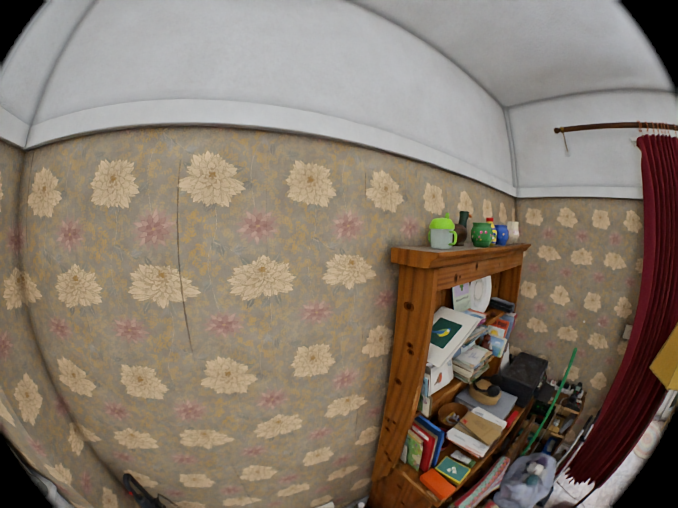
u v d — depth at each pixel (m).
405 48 0.742
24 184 0.190
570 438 0.628
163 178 0.430
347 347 0.712
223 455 0.525
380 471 0.798
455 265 0.669
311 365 0.656
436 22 0.646
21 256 0.203
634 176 0.445
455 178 0.918
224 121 0.462
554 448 0.640
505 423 0.724
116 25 0.234
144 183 0.408
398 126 0.740
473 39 0.686
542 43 0.481
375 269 0.735
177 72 0.396
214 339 0.517
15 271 0.176
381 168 0.714
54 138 0.227
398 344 0.751
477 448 0.635
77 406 0.278
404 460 0.726
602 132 0.599
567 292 0.976
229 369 0.538
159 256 0.442
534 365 1.035
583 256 0.873
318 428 0.692
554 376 0.958
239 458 0.552
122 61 0.300
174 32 0.354
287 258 0.595
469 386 1.134
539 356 1.110
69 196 0.299
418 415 0.722
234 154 0.505
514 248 0.868
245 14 0.439
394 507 0.685
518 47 0.603
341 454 0.765
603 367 0.607
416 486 0.579
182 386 0.473
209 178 0.484
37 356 0.205
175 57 0.381
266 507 0.607
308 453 0.683
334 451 0.744
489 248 0.711
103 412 0.332
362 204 0.690
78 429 0.254
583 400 0.618
